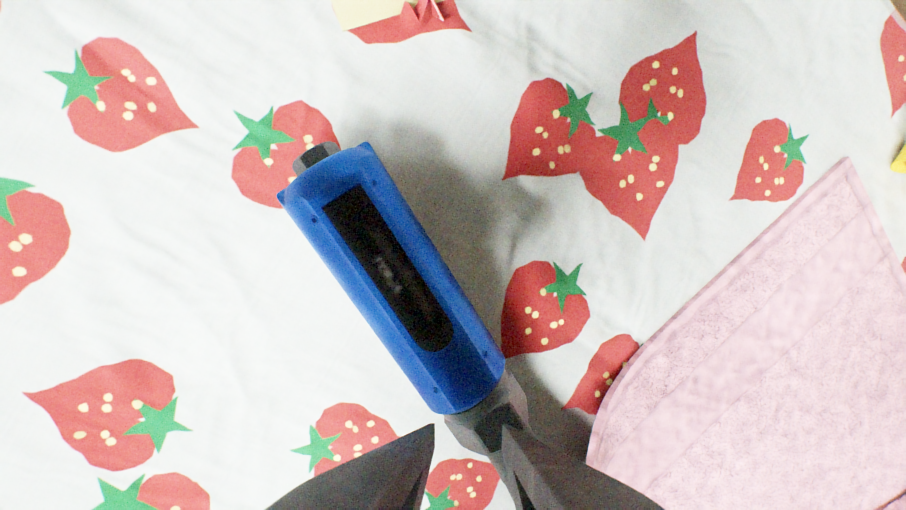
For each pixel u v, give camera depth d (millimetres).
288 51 158
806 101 215
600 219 198
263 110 159
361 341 180
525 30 177
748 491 239
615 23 186
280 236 167
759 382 230
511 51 172
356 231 129
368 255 131
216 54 153
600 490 77
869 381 249
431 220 180
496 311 193
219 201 160
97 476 164
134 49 147
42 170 146
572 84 184
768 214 220
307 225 133
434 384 147
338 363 179
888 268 240
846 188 224
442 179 178
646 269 208
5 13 138
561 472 86
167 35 149
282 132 162
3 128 142
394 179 174
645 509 68
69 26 142
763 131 212
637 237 204
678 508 229
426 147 175
